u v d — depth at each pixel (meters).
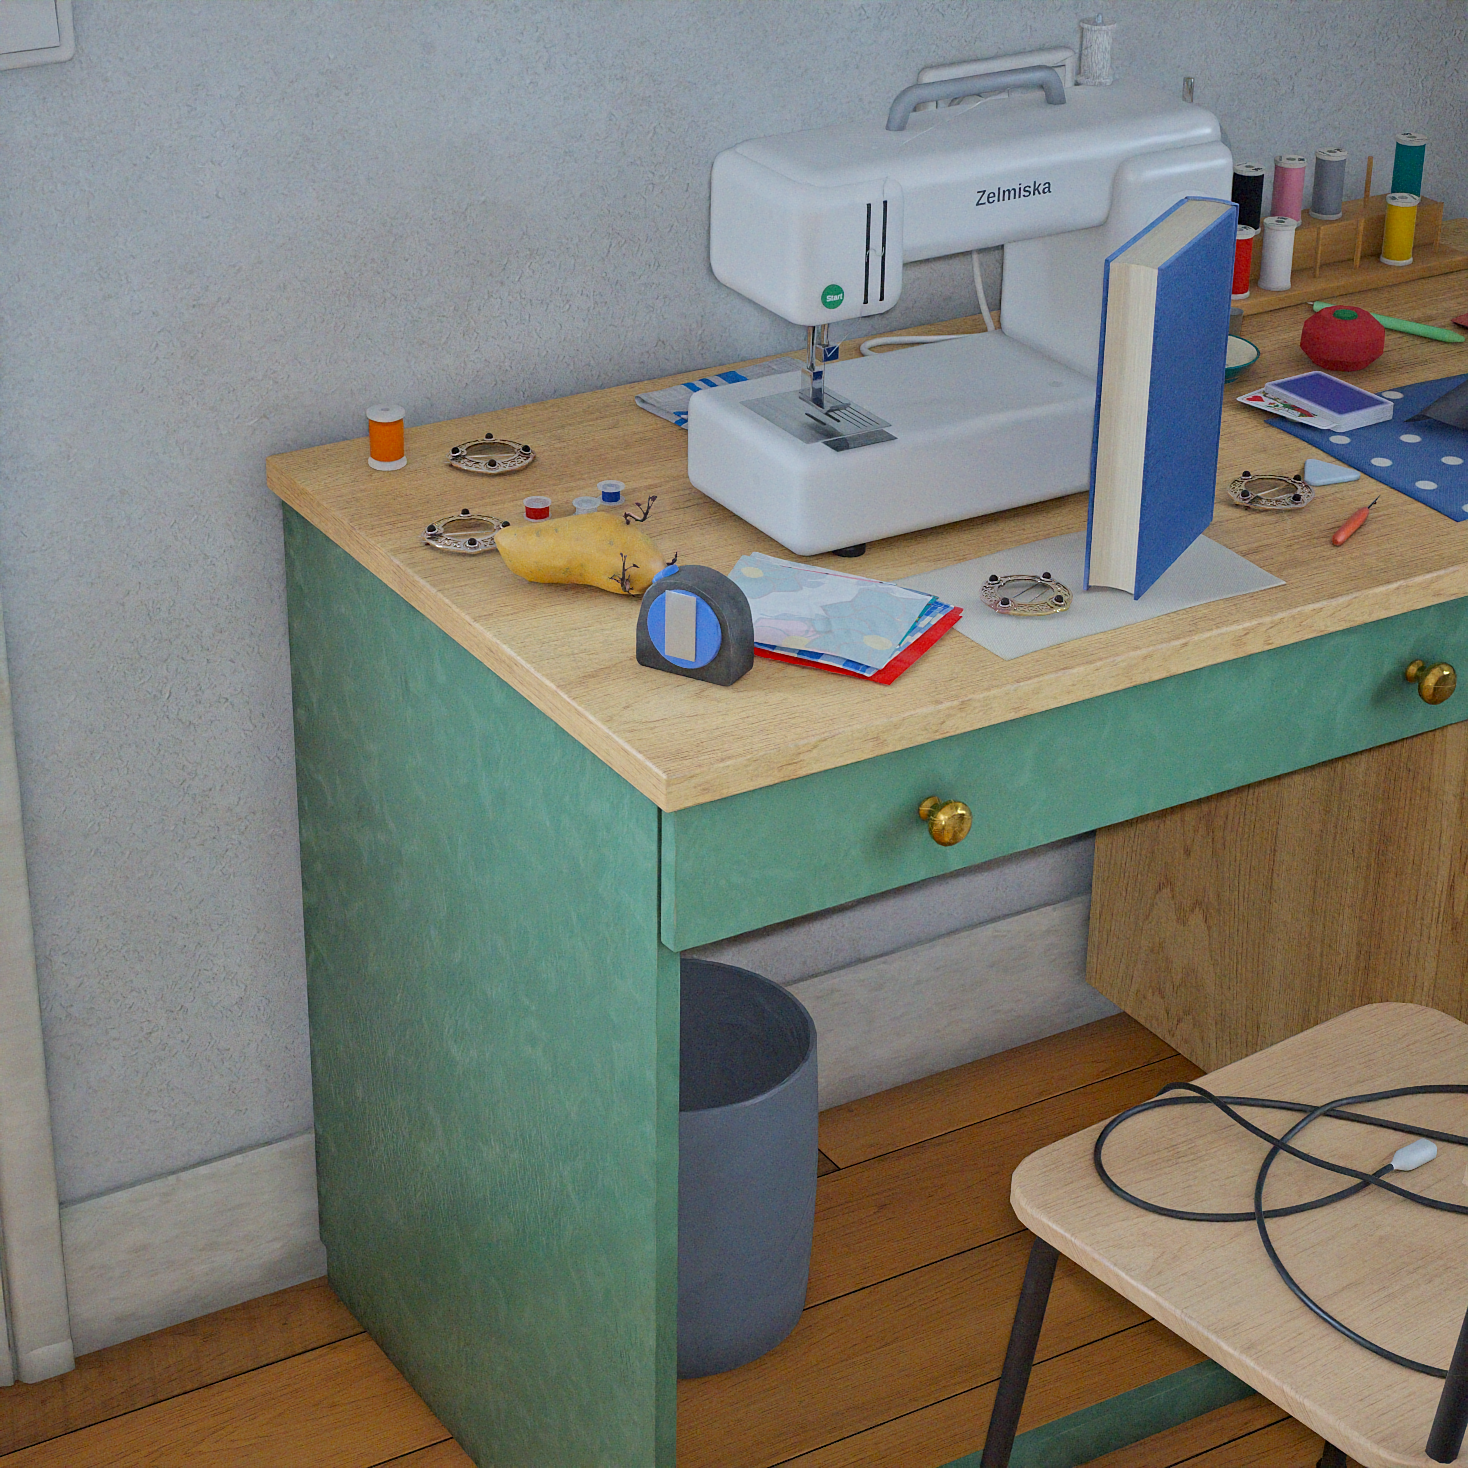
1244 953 2.894
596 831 2.121
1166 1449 2.601
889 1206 2.890
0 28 2.209
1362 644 2.289
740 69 2.547
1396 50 2.898
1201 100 2.804
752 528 2.333
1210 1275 2.044
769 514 2.283
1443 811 2.621
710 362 2.642
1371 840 2.707
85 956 2.552
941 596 2.231
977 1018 3.083
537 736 2.166
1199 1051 2.987
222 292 2.389
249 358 2.421
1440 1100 2.225
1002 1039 3.112
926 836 2.142
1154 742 2.219
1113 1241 2.074
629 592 2.196
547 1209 2.330
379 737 2.402
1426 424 2.531
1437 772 2.616
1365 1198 2.121
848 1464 2.579
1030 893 3.075
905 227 2.221
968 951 3.042
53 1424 2.608
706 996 2.764
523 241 2.505
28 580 2.398
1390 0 2.872
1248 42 2.806
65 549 2.404
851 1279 2.794
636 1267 2.221
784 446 2.257
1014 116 2.309
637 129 2.519
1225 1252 2.066
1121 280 2.146
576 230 2.526
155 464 2.415
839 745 2.055
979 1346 2.715
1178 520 2.275
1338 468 2.437
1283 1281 2.040
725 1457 2.584
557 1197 2.310
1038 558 2.291
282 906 2.631
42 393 2.345
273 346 2.428
